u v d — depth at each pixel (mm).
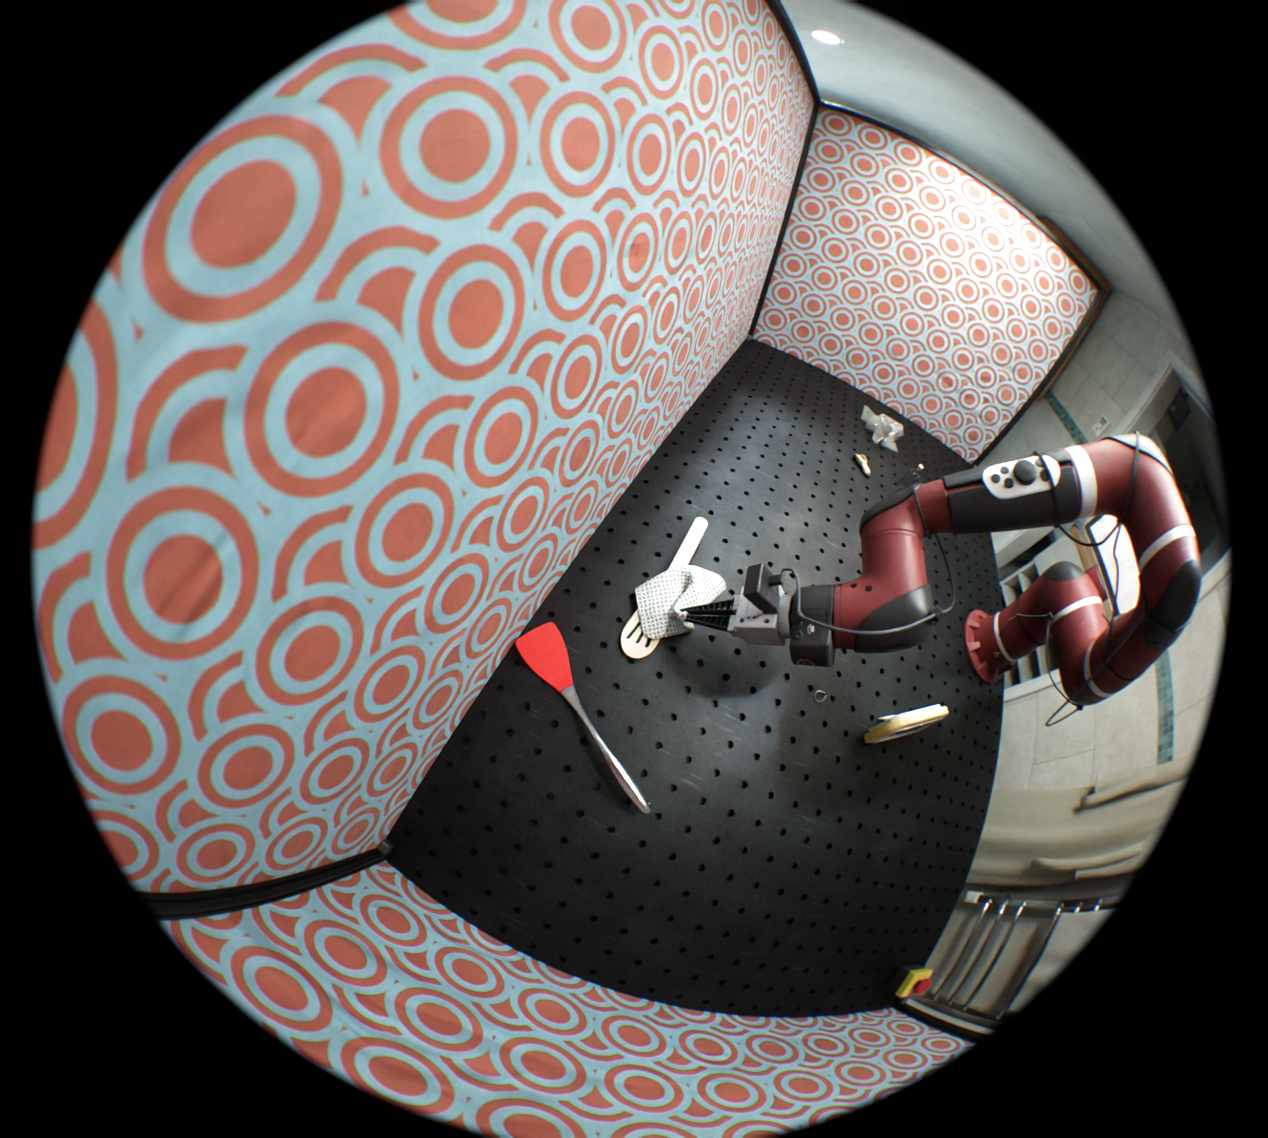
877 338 933
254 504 110
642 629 575
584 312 290
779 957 293
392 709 297
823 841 410
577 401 374
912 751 486
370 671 248
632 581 627
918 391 979
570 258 226
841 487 811
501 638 495
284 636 152
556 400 335
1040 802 417
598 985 267
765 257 815
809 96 289
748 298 890
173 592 71
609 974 282
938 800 427
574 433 408
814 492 788
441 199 108
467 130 80
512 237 167
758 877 382
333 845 232
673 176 246
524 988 208
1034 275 349
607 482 605
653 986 270
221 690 105
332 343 113
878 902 330
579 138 135
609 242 251
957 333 720
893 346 917
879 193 516
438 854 361
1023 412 706
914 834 397
